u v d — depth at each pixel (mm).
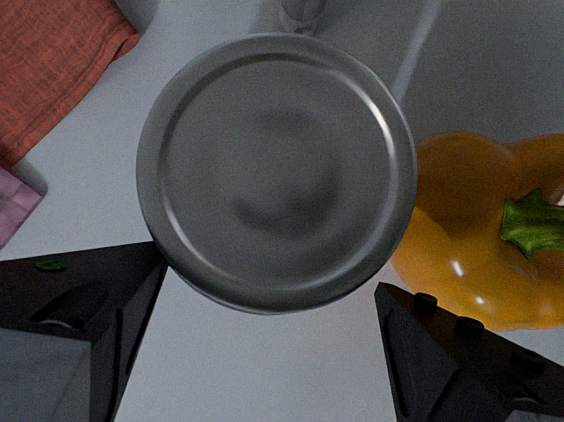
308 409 208
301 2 175
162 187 86
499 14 222
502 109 220
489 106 220
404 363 104
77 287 77
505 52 221
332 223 89
